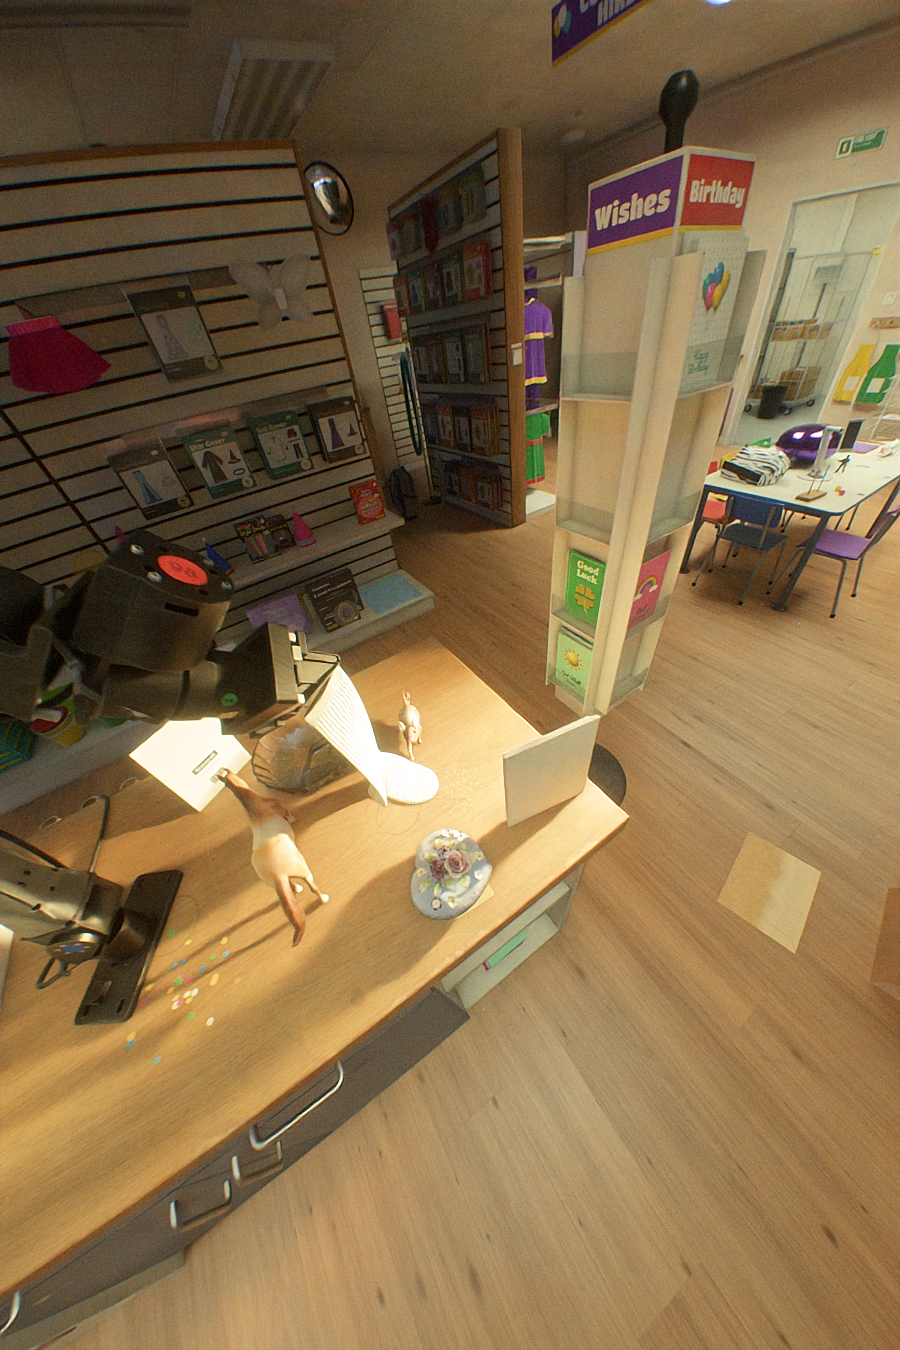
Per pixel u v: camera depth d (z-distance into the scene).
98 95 2.038
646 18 2.137
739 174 0.457
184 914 0.535
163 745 0.578
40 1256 0.314
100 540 1.928
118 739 1.976
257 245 1.612
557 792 0.554
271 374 1.900
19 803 1.870
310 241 1.693
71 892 0.405
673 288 0.492
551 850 0.533
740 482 2.120
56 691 1.997
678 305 0.497
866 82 2.383
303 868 0.471
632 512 0.712
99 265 1.411
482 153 2.050
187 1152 0.361
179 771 0.610
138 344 1.598
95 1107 0.392
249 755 0.728
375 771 0.513
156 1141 0.368
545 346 5.463
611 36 2.288
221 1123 0.374
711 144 3.259
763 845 1.292
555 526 0.841
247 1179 0.511
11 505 1.641
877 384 3.126
